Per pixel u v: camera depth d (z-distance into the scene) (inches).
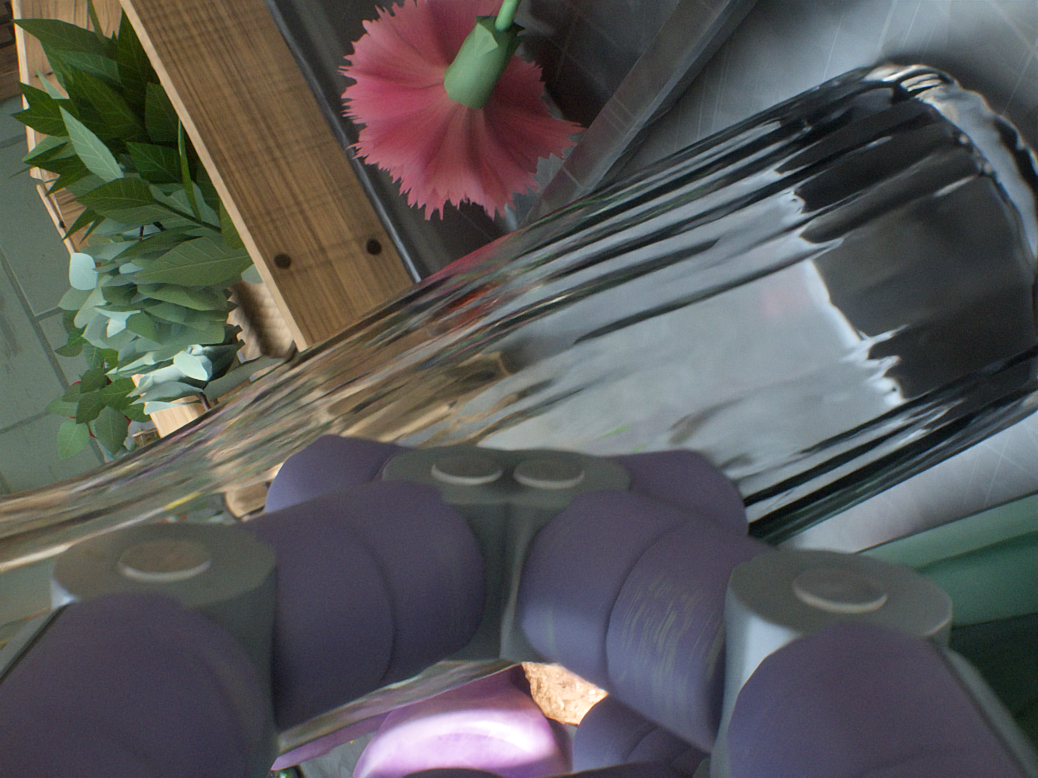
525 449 6.94
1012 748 4.49
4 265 125.53
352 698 5.93
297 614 5.55
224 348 32.19
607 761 8.03
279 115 20.79
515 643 6.48
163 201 22.27
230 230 22.22
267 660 5.48
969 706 4.68
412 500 6.22
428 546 6.06
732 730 5.17
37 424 122.64
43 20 22.43
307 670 5.57
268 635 5.46
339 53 19.32
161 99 21.55
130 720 4.42
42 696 4.44
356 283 20.42
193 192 22.10
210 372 32.29
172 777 4.41
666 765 7.64
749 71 13.49
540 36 16.37
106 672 4.59
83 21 30.10
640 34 14.55
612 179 16.09
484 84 15.39
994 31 10.66
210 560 5.49
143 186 21.47
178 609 5.09
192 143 22.71
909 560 12.19
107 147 22.33
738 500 6.94
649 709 5.85
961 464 13.16
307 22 19.35
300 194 20.55
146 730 4.44
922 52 11.41
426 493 6.29
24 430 122.23
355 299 20.35
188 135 22.55
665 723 5.82
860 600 5.35
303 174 20.65
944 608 5.36
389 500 6.17
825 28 12.30
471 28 16.41
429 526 6.13
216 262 23.14
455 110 15.66
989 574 13.21
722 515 6.80
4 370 123.12
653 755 7.84
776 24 12.85
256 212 20.31
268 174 20.51
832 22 12.19
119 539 5.66
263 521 5.94
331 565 5.74
